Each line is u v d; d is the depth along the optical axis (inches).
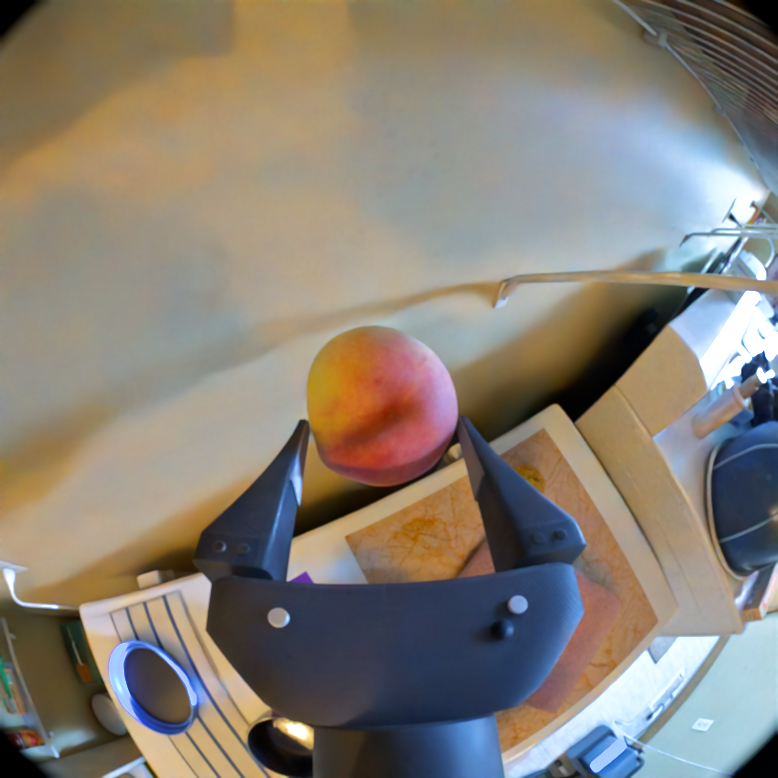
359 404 5.65
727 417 16.06
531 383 27.41
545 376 28.13
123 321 6.16
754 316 30.07
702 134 8.98
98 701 17.50
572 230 11.98
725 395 16.13
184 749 8.34
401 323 11.93
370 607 2.93
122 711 8.72
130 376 7.44
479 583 3.15
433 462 6.36
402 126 5.88
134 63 2.25
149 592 14.84
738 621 10.13
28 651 13.12
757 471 11.89
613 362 45.68
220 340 8.42
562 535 3.83
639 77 5.62
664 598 14.84
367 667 2.34
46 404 5.98
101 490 10.21
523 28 4.09
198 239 5.88
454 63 4.78
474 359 17.47
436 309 12.24
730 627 10.76
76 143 2.69
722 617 11.94
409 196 7.64
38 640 16.65
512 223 10.14
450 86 5.30
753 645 18.40
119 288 5.51
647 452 19.84
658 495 19.37
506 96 5.88
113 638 12.15
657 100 6.64
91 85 2.04
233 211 5.83
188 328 7.51
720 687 17.22
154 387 8.26
